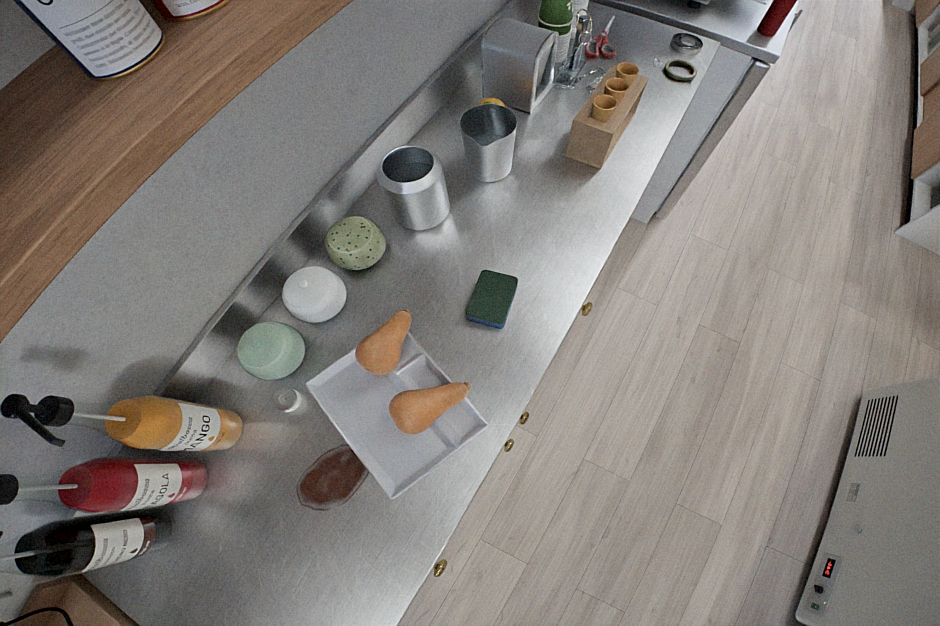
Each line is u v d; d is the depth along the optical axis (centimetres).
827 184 185.9
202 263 52.6
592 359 155.8
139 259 43.9
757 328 159.3
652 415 147.9
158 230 44.4
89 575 52.3
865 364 153.1
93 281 40.0
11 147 22.4
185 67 24.3
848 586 105.9
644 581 128.0
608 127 68.2
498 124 71.8
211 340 59.1
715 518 134.5
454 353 64.4
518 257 70.4
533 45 69.3
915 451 109.2
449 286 68.6
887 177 188.2
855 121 202.5
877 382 150.3
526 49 69.7
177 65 24.4
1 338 19.7
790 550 129.7
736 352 155.9
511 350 64.5
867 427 133.1
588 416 148.2
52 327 37.9
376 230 65.4
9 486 31.2
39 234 19.7
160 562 53.3
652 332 159.3
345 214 74.2
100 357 44.7
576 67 85.3
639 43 91.6
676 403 149.3
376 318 66.7
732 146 194.1
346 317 66.8
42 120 23.1
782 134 197.7
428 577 129.6
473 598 127.1
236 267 58.6
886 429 124.3
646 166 77.5
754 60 98.0
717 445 143.5
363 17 54.2
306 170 61.5
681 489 138.4
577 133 71.3
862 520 114.6
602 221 72.9
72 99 23.7
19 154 22.1
